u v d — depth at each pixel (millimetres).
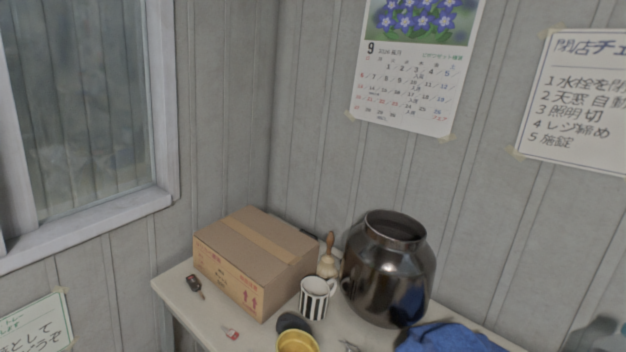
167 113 980
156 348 1228
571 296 790
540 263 820
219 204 1273
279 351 774
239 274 943
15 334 837
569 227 766
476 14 805
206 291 1030
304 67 1204
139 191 1062
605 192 712
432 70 900
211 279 1064
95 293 979
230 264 966
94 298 981
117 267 1012
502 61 790
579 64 697
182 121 1046
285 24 1225
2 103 735
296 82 1244
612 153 689
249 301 935
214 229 1111
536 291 838
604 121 688
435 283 1016
